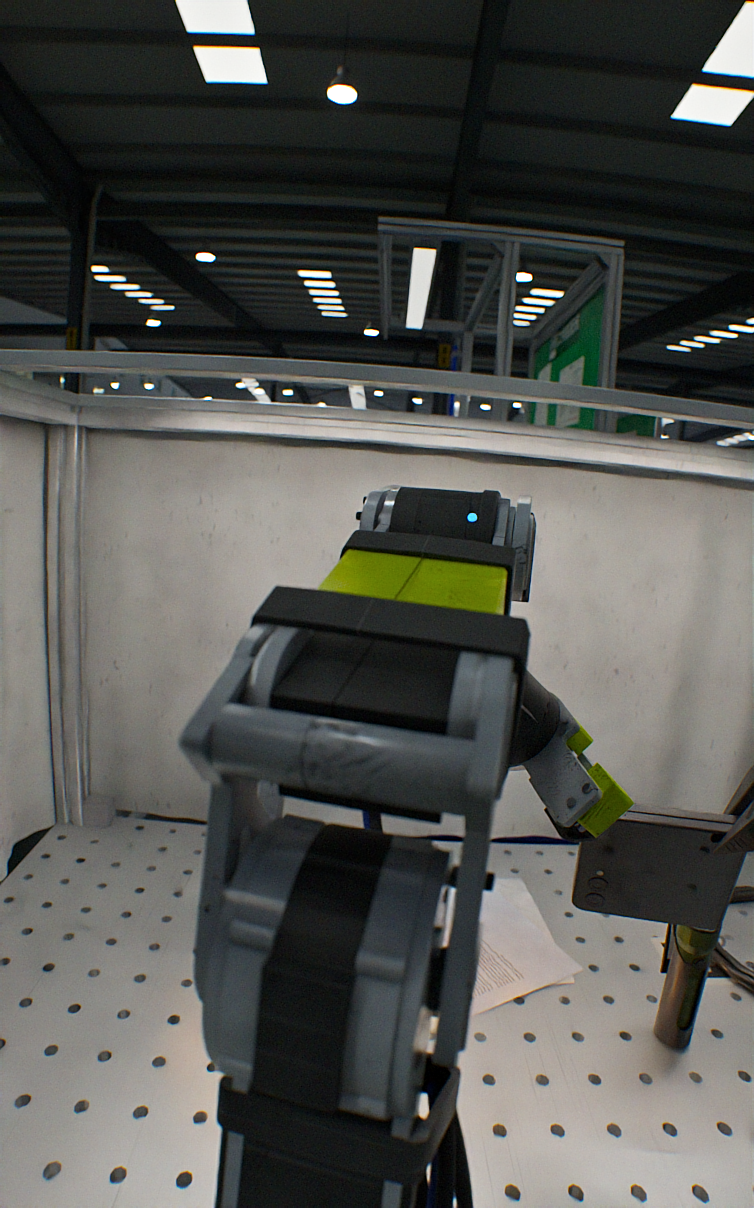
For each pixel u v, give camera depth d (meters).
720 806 0.981
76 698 0.877
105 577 0.904
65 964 0.630
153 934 0.696
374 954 0.150
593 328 1.876
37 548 0.832
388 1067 0.144
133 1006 0.587
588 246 1.676
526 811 0.984
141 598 0.919
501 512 0.298
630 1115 0.503
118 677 0.932
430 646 0.183
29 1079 0.493
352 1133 0.172
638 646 0.940
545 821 0.991
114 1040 0.544
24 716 0.841
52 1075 0.500
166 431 0.881
